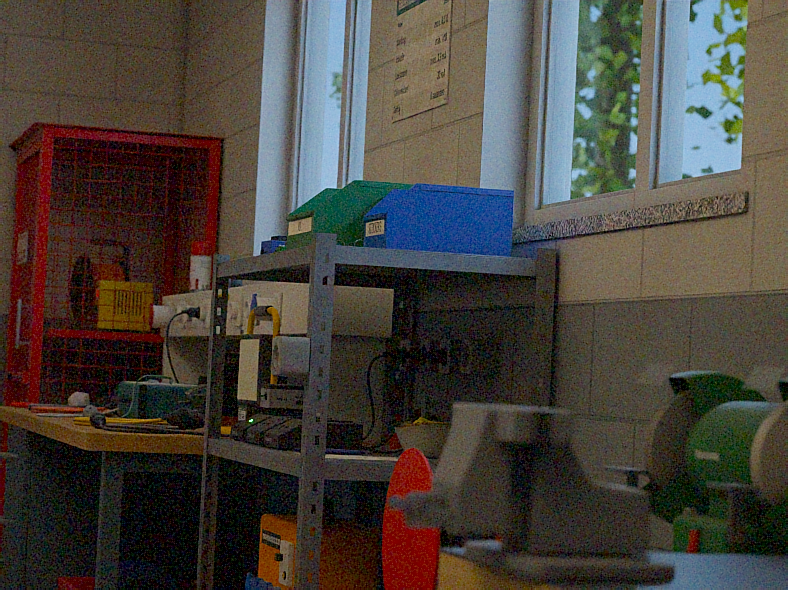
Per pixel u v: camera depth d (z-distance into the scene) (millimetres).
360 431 4020
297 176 6191
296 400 4341
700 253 3158
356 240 3850
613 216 3485
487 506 1682
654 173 3620
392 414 4262
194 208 7147
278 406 4329
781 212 2907
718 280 3091
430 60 4558
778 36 2948
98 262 7368
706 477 2294
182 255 7173
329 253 3602
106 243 6609
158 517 5913
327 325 3597
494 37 4209
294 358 3579
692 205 3182
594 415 3530
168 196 7399
